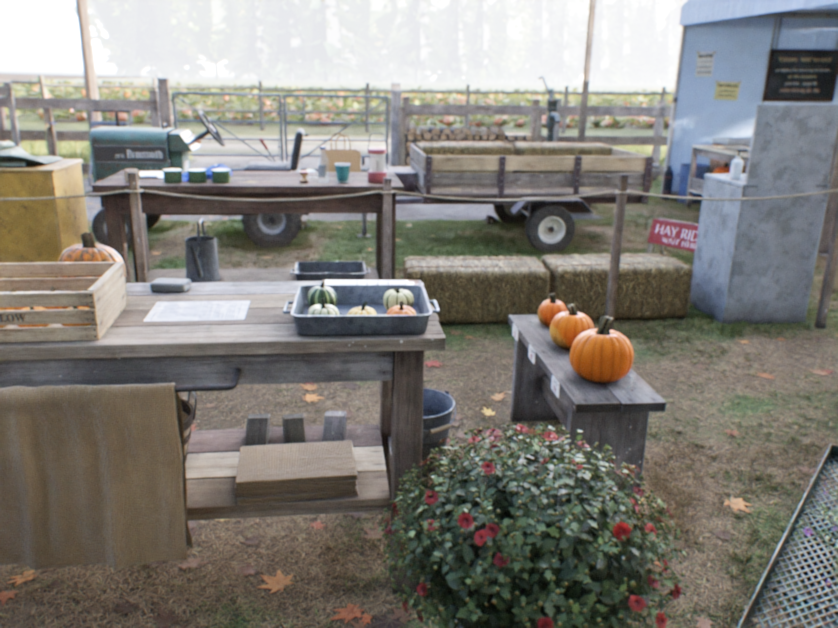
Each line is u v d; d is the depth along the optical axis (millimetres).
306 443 2349
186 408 2381
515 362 3302
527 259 4909
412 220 8055
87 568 2345
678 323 4777
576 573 1476
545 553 1504
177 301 2283
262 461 2237
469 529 1521
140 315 2147
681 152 9600
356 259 6298
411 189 6843
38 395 1833
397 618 2143
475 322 4690
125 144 6431
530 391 3349
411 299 2187
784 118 4447
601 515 1568
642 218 8380
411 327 2011
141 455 1909
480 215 8410
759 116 4427
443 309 4640
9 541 1946
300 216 6608
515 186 6573
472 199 4306
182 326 2060
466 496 1606
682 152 9602
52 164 4278
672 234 6188
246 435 2478
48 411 1847
